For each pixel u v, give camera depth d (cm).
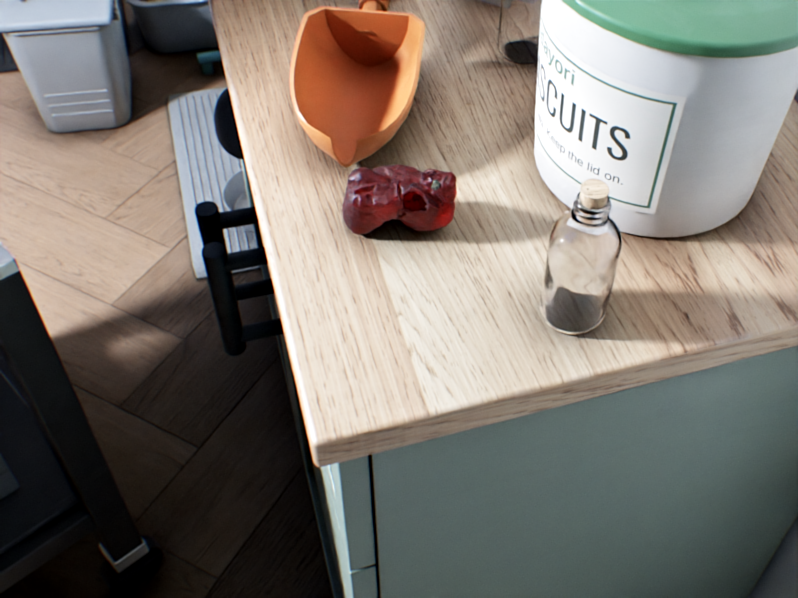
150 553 114.1
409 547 62.4
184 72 187.7
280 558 120.4
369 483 55.1
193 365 139.6
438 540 63.1
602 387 53.9
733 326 56.2
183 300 147.8
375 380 51.0
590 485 65.3
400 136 65.3
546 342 54.0
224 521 123.2
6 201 158.8
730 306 57.3
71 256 151.8
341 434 48.5
